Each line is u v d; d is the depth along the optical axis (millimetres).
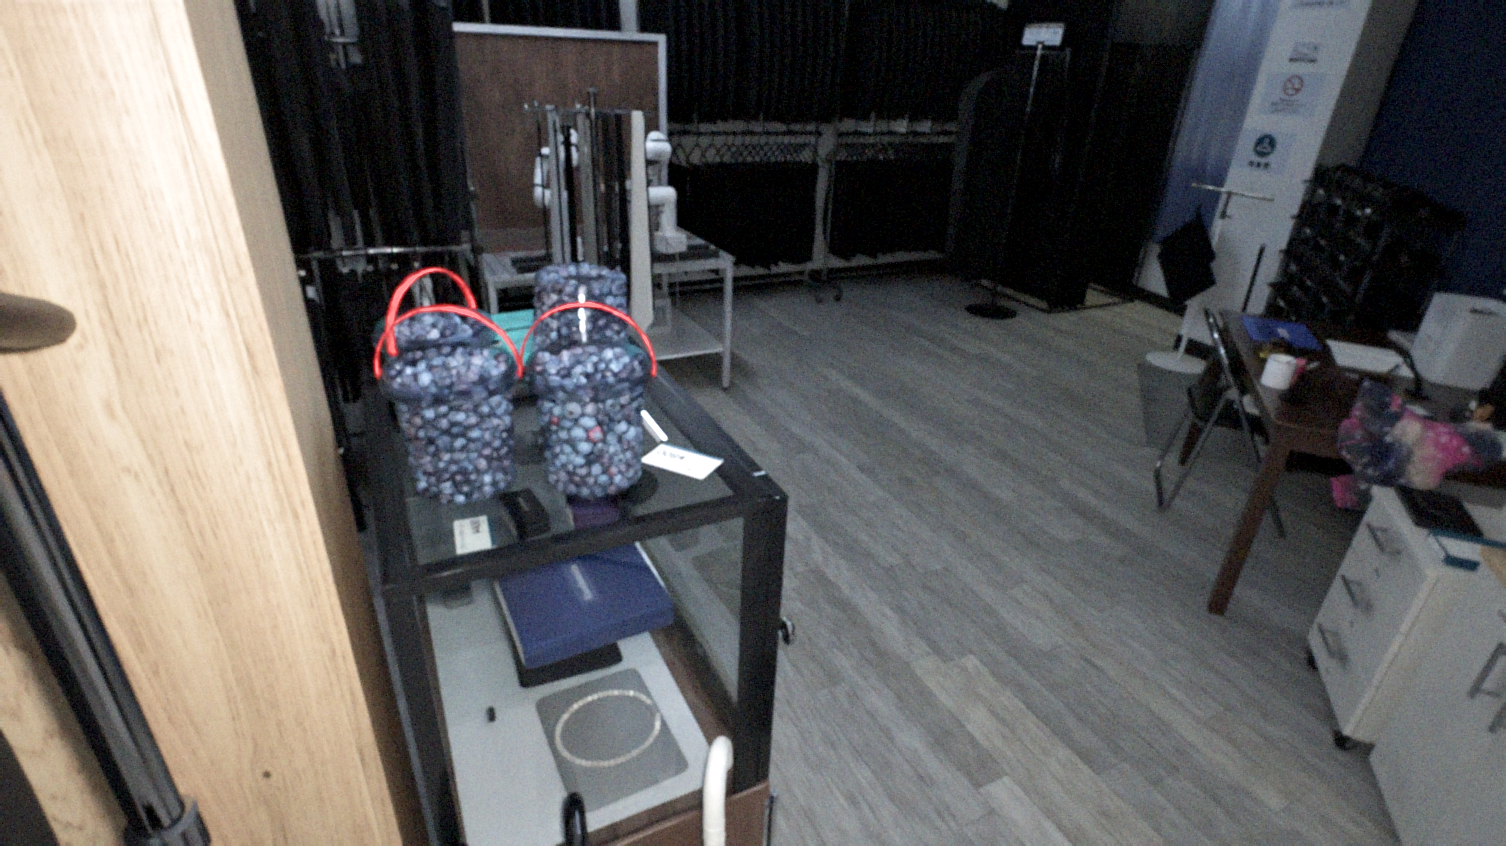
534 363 718
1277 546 2922
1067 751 2003
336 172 1955
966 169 5136
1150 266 5820
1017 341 4945
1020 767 1950
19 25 476
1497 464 2039
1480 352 2452
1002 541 2869
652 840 928
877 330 5018
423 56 2153
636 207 2543
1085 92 4927
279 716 753
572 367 718
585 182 2687
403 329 794
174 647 679
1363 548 2102
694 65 4328
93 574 624
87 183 521
